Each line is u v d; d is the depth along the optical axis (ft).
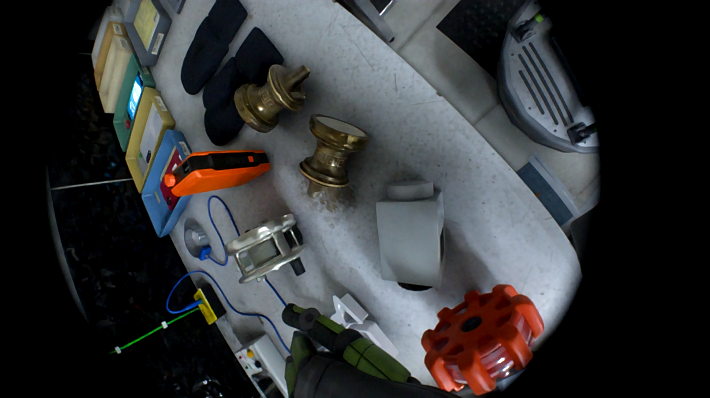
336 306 0.953
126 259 1.505
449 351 0.561
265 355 1.223
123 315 1.281
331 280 1.041
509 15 2.564
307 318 0.561
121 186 1.796
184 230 1.672
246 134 1.215
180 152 1.410
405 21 3.256
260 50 1.036
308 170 0.815
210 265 1.542
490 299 0.664
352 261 0.974
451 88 3.072
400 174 0.834
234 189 1.314
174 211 1.536
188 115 1.481
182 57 1.465
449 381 0.526
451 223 0.764
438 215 0.652
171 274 1.650
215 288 1.549
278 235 0.907
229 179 0.993
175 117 1.572
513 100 2.096
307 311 0.579
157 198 1.829
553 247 0.611
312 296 1.108
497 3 2.608
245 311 1.404
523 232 0.655
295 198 1.094
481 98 2.900
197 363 1.380
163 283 1.571
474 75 2.905
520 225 0.658
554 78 1.866
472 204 0.725
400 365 0.408
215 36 1.188
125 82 1.846
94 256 1.369
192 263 1.672
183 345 1.400
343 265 0.999
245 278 0.859
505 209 0.676
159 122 1.620
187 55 1.329
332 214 0.999
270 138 1.132
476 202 0.718
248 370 1.305
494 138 2.878
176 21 1.477
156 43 1.537
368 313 0.962
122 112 2.039
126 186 1.827
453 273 0.774
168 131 1.474
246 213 1.284
